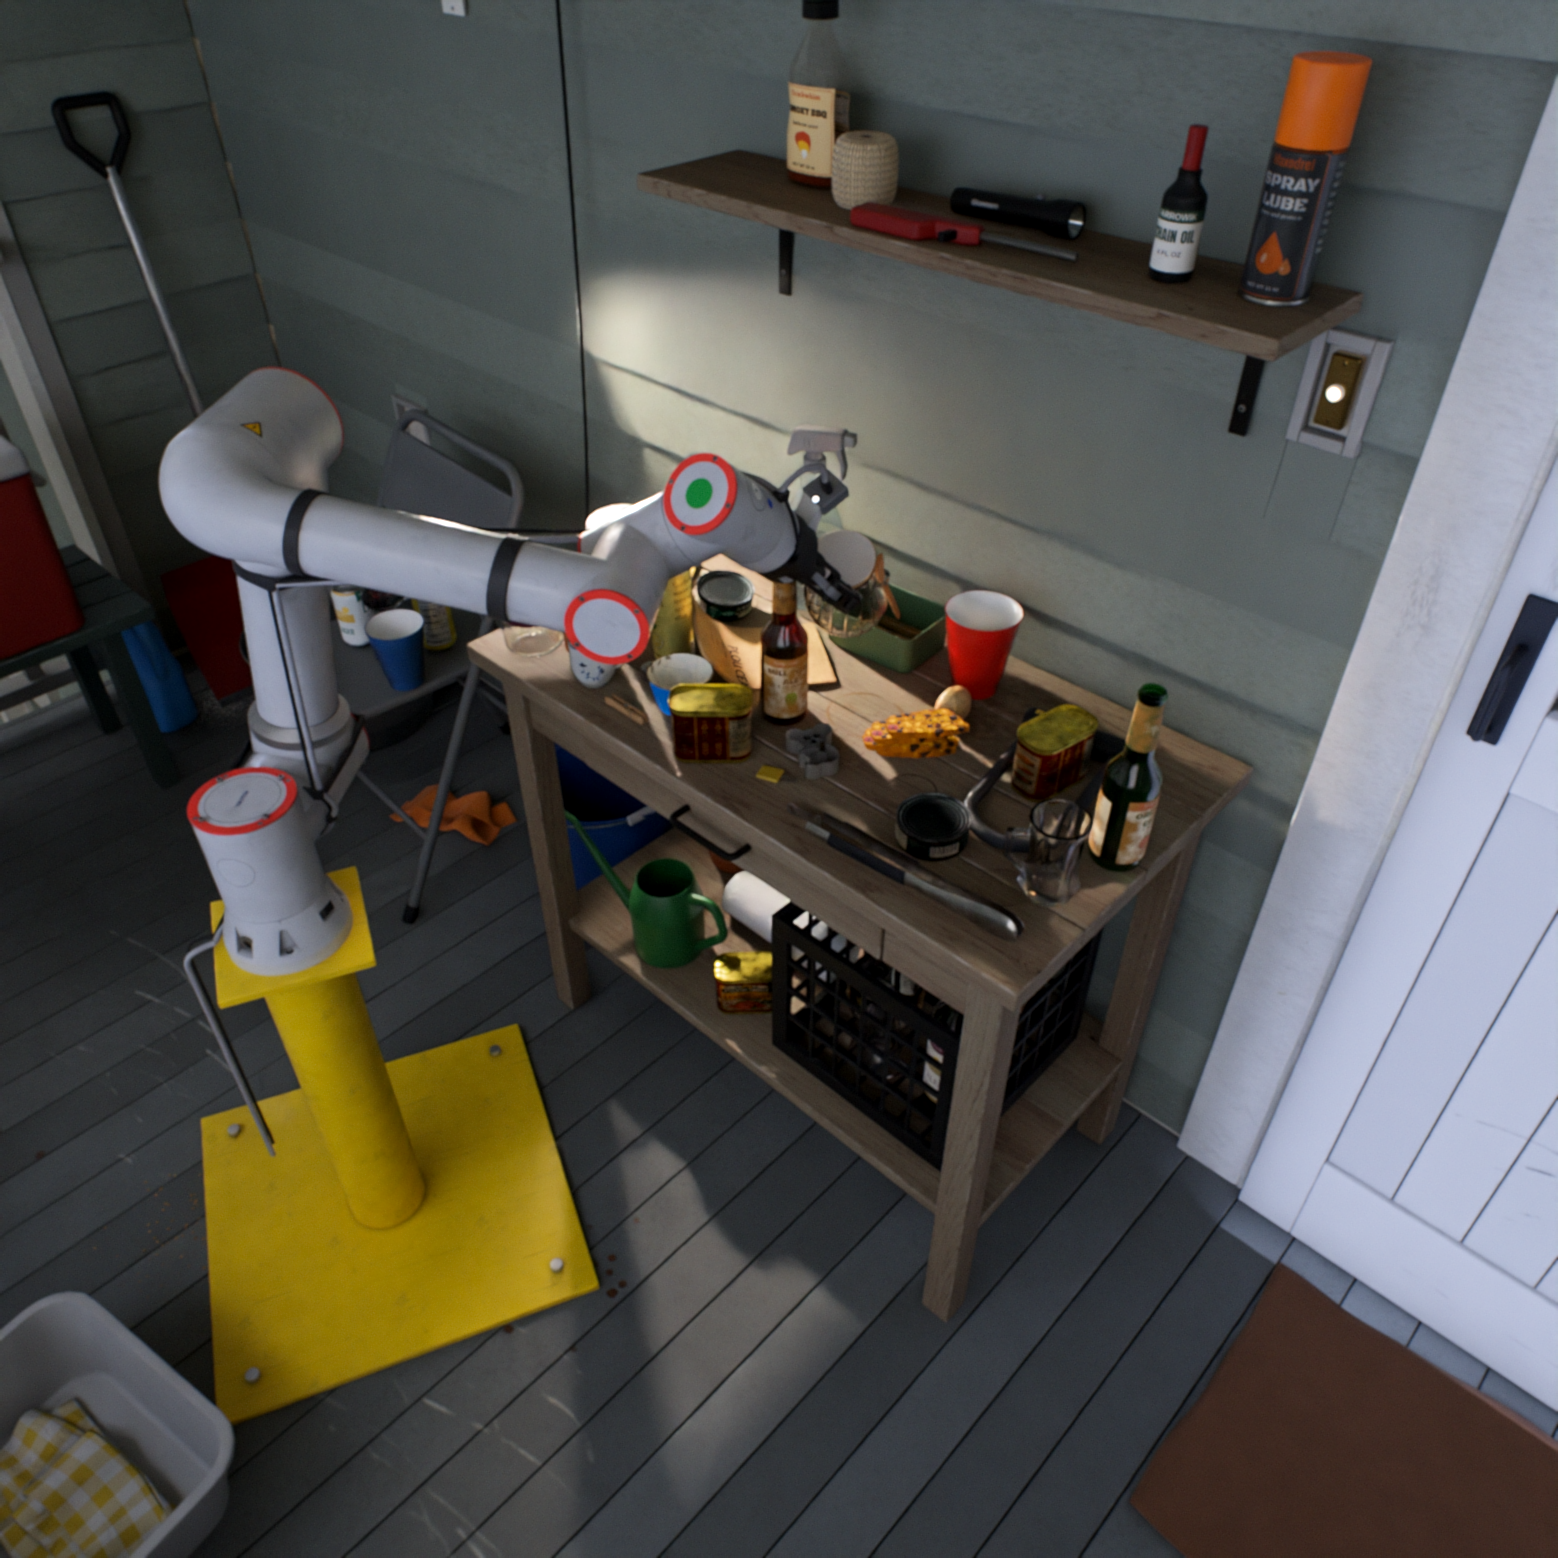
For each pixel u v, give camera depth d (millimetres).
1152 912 1648
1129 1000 1761
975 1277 1799
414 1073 2065
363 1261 1804
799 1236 1849
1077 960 1708
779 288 1699
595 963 2273
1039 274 1228
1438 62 1069
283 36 2267
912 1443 1620
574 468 2278
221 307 2762
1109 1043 1836
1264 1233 1854
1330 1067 1633
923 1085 1616
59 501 2803
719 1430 1632
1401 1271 1717
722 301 1802
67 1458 1557
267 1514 1553
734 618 1767
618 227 1890
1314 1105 1684
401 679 2141
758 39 1542
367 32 2092
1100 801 1335
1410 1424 1632
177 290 2674
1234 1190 1910
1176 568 1479
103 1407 1652
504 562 1114
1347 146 1076
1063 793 1475
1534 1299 1577
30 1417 1613
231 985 1440
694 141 1692
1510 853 1325
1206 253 1279
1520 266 1086
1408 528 1261
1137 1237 1848
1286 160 1084
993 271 1250
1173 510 1452
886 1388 1675
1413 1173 1628
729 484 1142
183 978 2244
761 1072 1822
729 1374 1690
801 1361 1703
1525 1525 1538
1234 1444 1610
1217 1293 1781
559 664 1688
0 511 2163
